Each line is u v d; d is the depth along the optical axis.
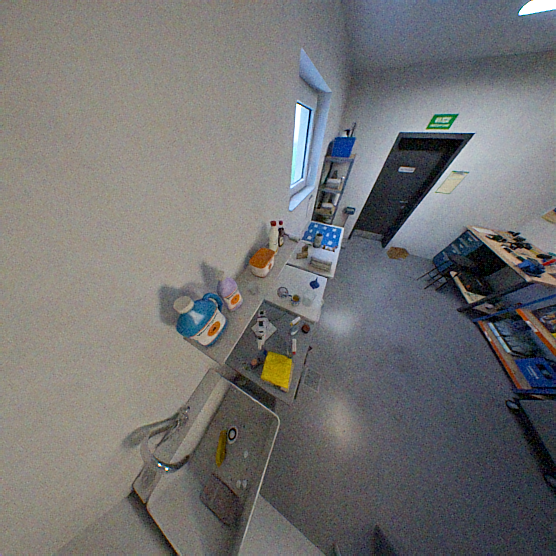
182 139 0.356
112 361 0.377
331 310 2.150
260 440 0.879
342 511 0.969
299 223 1.923
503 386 1.471
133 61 0.243
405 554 0.774
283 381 0.850
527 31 1.069
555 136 1.547
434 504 0.985
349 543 0.887
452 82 1.603
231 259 0.747
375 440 1.211
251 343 1.038
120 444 0.481
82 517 0.434
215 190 0.505
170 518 0.559
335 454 1.157
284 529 0.869
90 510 0.453
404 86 1.762
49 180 0.210
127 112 0.258
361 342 1.813
